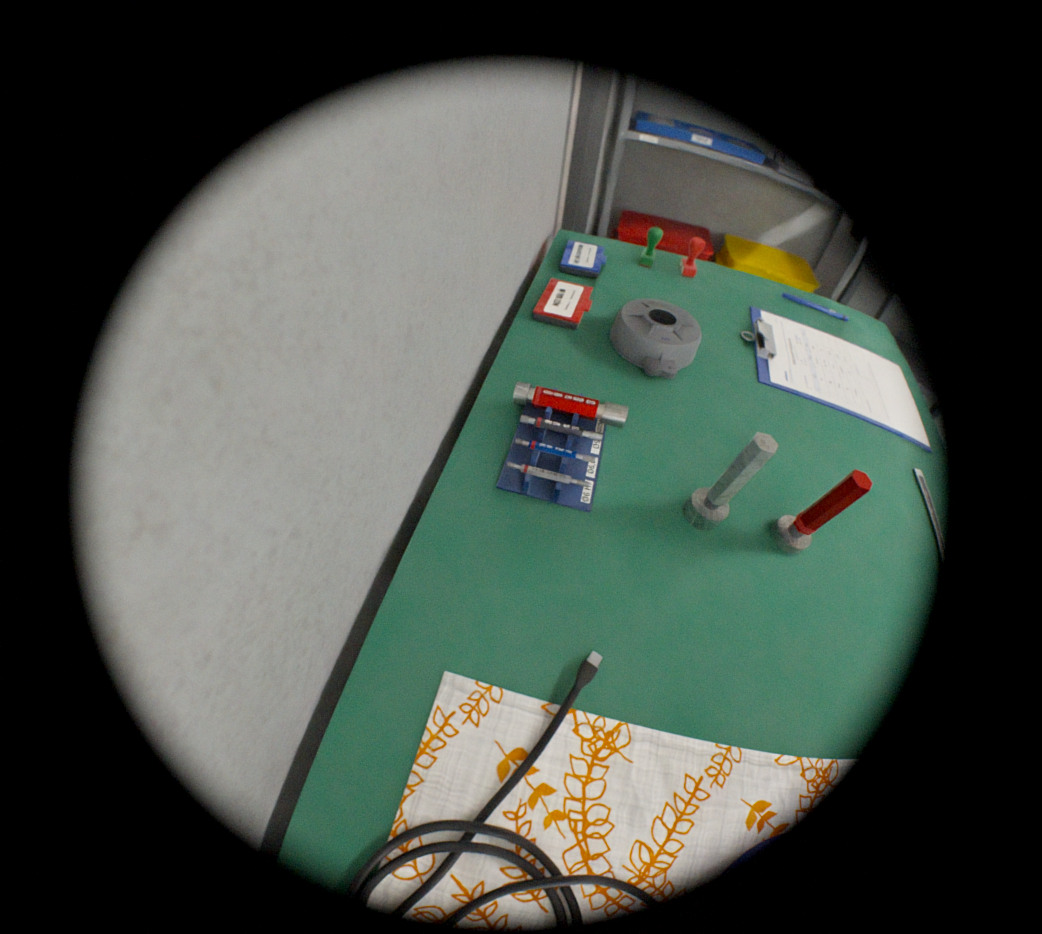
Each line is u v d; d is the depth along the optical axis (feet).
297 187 0.480
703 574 1.183
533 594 1.124
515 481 1.324
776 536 1.243
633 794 0.849
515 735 0.918
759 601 1.139
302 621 0.819
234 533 0.563
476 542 1.205
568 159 6.742
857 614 1.120
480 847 0.747
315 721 0.981
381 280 0.777
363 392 0.837
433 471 1.474
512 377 1.633
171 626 0.470
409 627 1.054
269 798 0.796
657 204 6.604
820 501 1.085
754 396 1.663
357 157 0.573
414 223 0.831
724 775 0.873
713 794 0.848
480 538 1.213
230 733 0.630
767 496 1.361
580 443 1.433
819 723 0.940
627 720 0.950
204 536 0.504
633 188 6.497
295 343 0.589
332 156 0.518
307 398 0.658
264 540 0.638
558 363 1.699
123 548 0.379
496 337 1.905
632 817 0.821
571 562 1.185
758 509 1.327
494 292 1.647
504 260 1.659
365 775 0.851
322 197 0.536
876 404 1.700
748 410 1.608
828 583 1.179
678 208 6.549
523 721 0.937
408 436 1.149
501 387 1.596
